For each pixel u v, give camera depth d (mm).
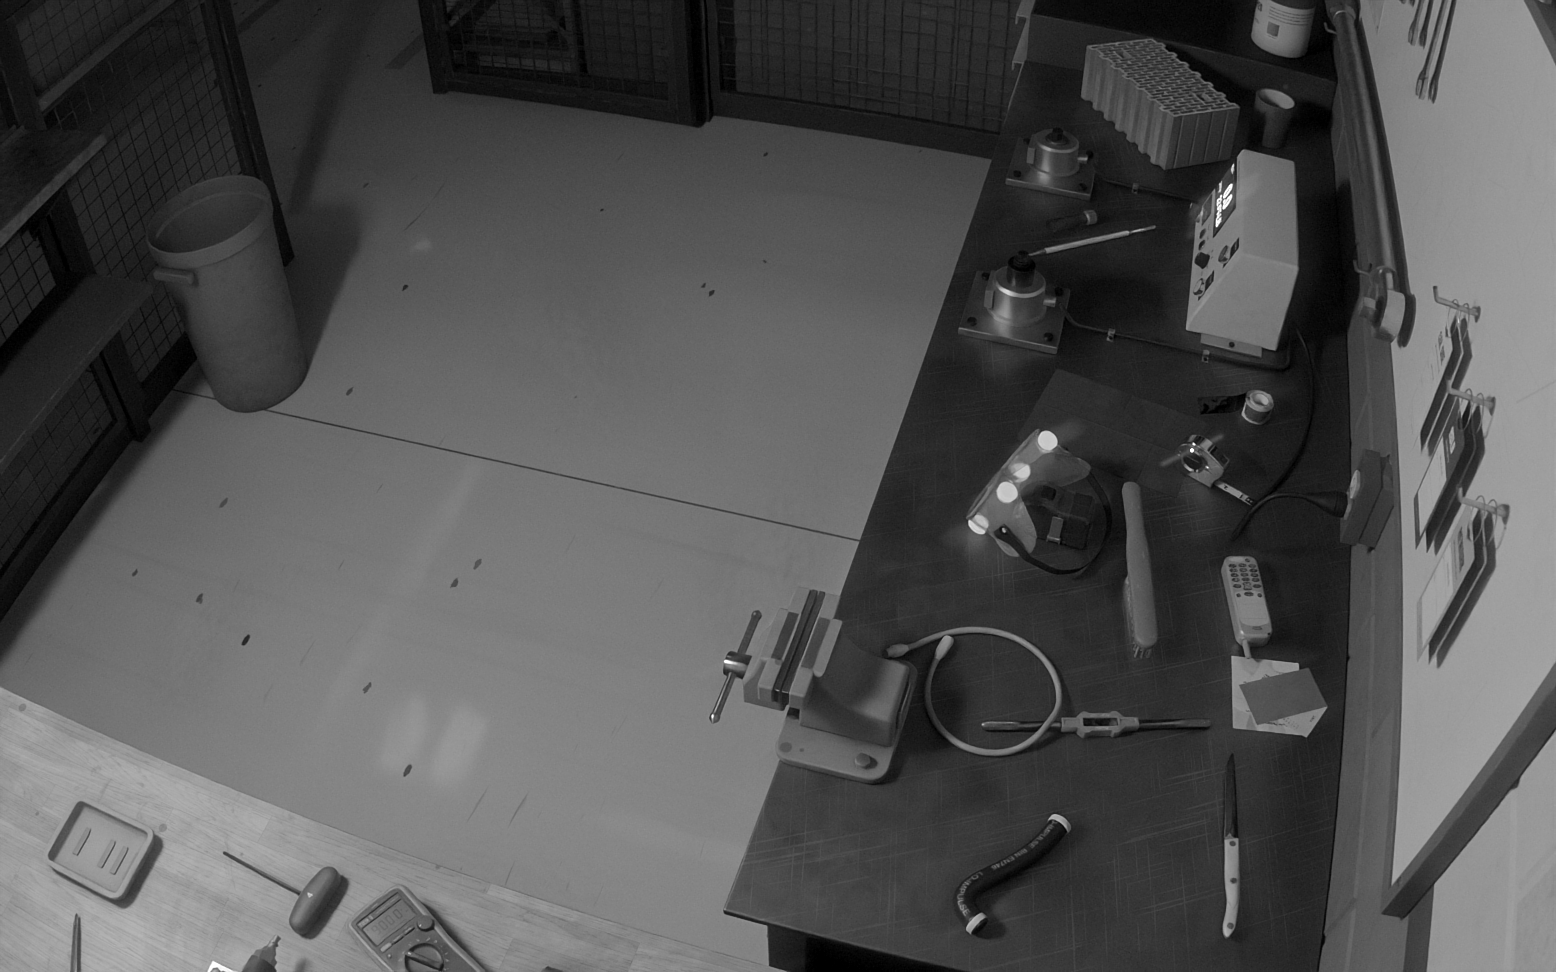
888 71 3894
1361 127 1733
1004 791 1456
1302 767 1453
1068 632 1601
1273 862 1372
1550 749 809
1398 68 1652
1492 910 834
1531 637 852
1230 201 1981
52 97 2510
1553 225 925
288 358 3187
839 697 1447
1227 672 1551
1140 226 2161
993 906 1360
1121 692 1538
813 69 3971
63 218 2656
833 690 1443
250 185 3011
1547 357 916
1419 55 1511
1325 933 1306
